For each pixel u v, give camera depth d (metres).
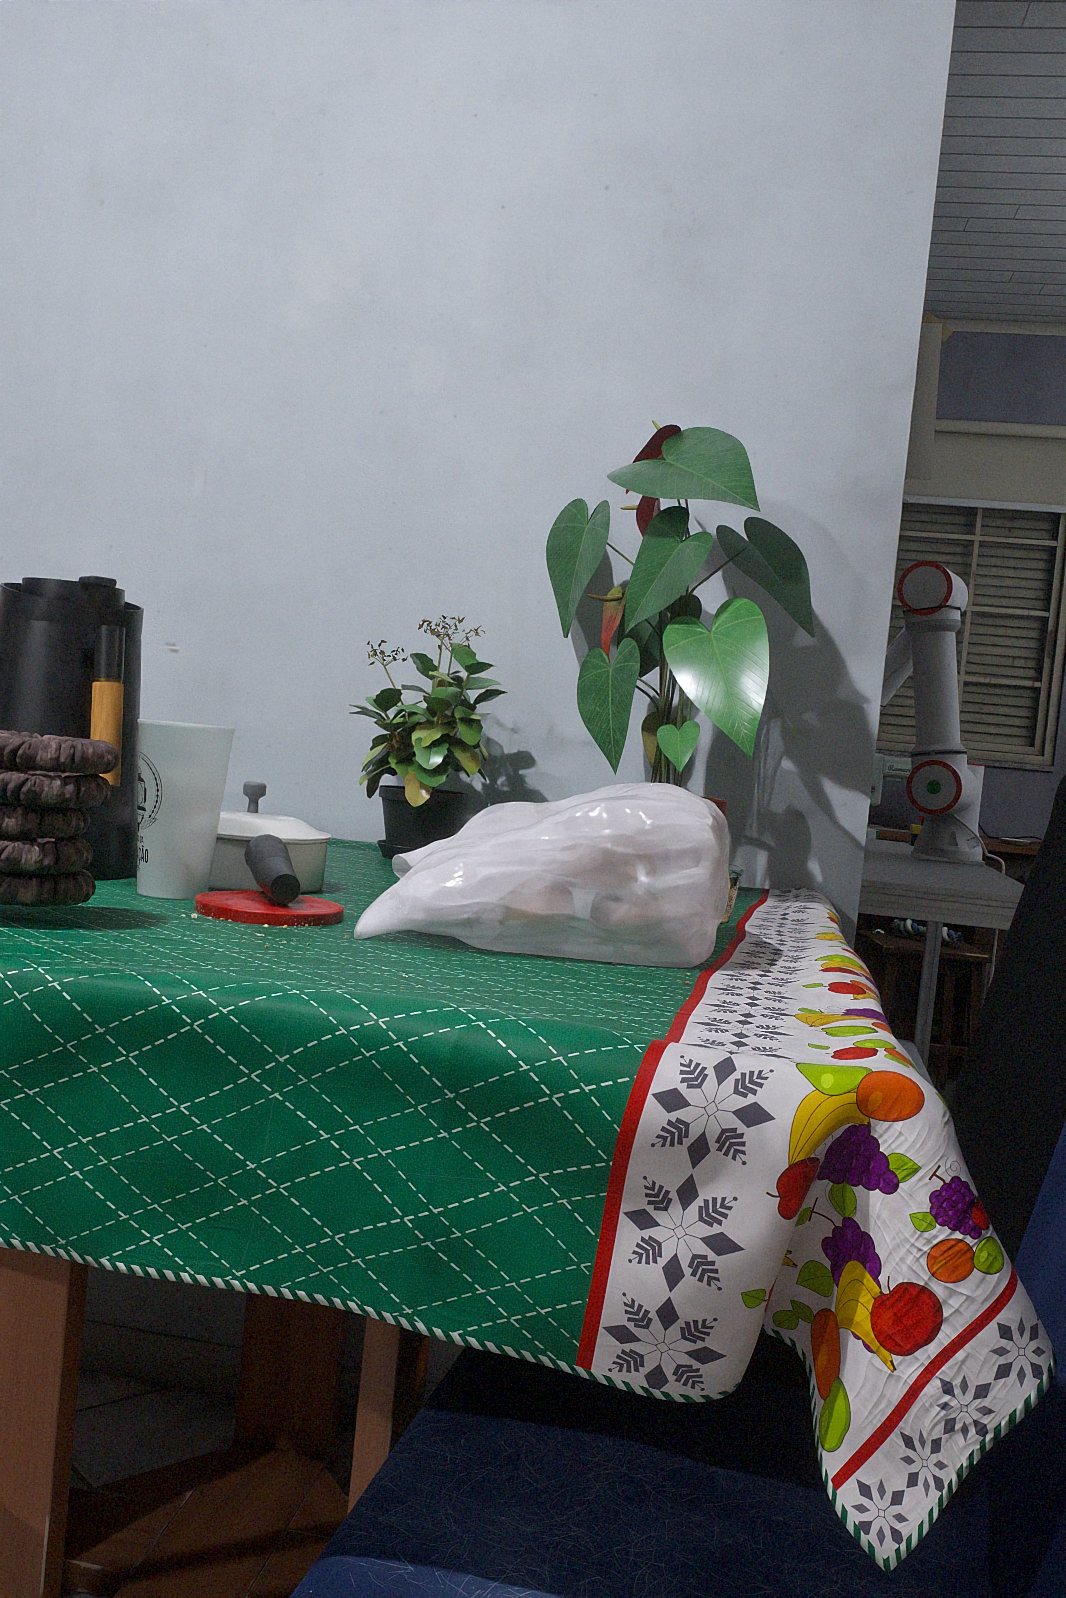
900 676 3.100
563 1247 0.740
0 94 1.897
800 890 1.685
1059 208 3.665
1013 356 4.599
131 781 1.257
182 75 1.852
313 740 1.844
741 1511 0.878
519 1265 0.742
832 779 1.731
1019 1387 0.683
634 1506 0.871
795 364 1.727
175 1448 1.737
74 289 1.886
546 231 1.775
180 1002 0.778
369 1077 0.761
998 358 4.607
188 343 1.860
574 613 1.697
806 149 1.718
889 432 1.710
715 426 1.745
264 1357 1.686
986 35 2.848
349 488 1.827
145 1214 0.787
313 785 1.845
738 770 1.750
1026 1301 0.704
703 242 1.742
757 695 1.445
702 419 1.748
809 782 1.736
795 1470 0.938
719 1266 0.716
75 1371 0.960
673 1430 0.978
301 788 1.848
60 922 0.986
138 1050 0.787
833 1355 0.754
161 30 1.856
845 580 1.723
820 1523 0.875
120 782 1.239
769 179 1.727
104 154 1.874
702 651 1.492
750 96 1.728
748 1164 0.716
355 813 1.836
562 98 1.768
